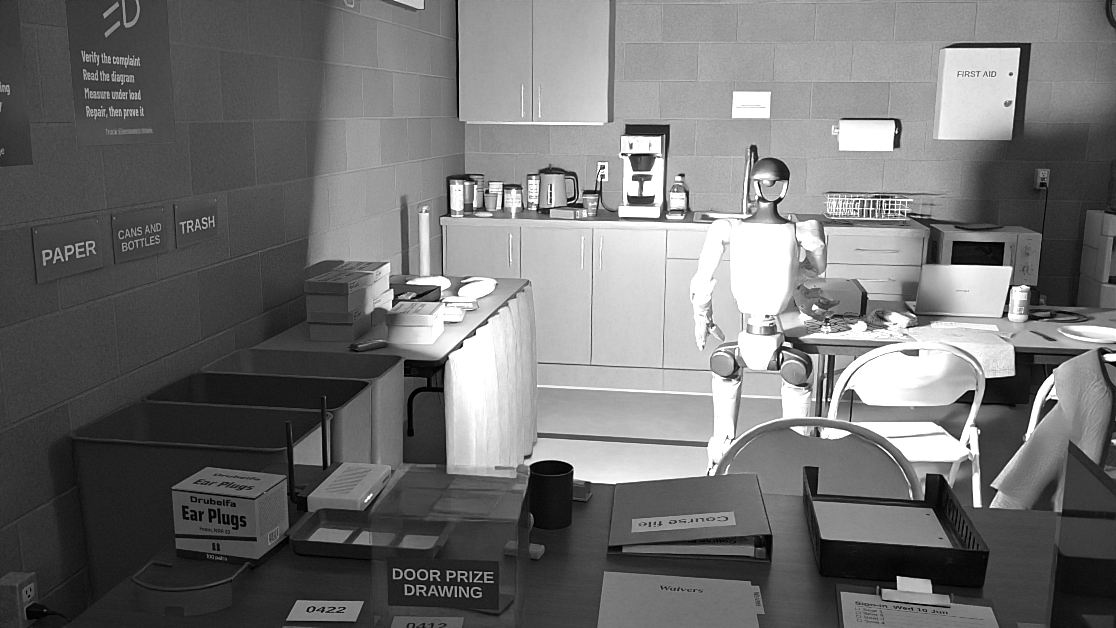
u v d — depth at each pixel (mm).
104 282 2419
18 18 2086
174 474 2192
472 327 3455
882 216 5165
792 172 5599
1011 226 5315
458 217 5296
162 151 2650
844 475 2242
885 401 3115
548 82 5377
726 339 5239
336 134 3861
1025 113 5359
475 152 5846
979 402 3130
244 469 2163
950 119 5278
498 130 5801
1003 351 3247
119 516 2237
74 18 2267
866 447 2232
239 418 2444
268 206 3295
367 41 4161
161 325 2678
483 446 3419
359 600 1529
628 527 1755
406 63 4692
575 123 5448
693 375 5370
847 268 5076
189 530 1656
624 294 5275
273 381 2729
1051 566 1664
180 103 2729
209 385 2760
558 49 5336
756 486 1869
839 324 3550
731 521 1727
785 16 5446
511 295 4065
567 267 5293
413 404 5020
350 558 1667
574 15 5290
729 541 1699
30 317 2160
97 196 2378
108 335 2443
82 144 2313
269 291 3327
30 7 2122
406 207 4778
